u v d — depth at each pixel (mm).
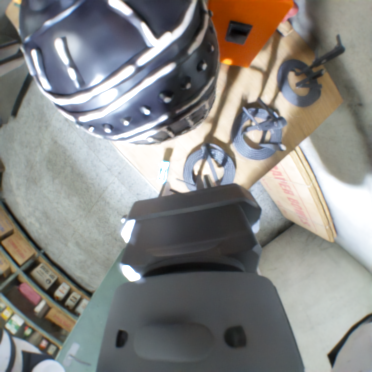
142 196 1145
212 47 54
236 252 67
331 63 169
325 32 127
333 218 609
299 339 461
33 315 977
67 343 417
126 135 80
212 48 54
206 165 269
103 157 1059
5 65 56
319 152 427
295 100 214
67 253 1457
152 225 96
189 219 95
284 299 733
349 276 513
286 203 901
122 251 1283
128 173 1091
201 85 70
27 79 817
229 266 64
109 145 1029
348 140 266
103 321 681
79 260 1471
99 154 1053
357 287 433
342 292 485
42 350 730
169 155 267
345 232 544
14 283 1029
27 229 1421
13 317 654
